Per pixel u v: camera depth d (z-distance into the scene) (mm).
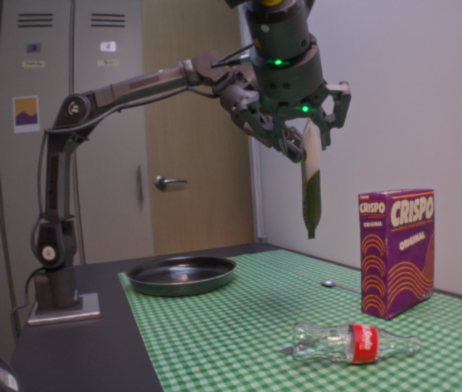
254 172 1358
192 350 509
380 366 410
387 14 706
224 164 1899
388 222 538
